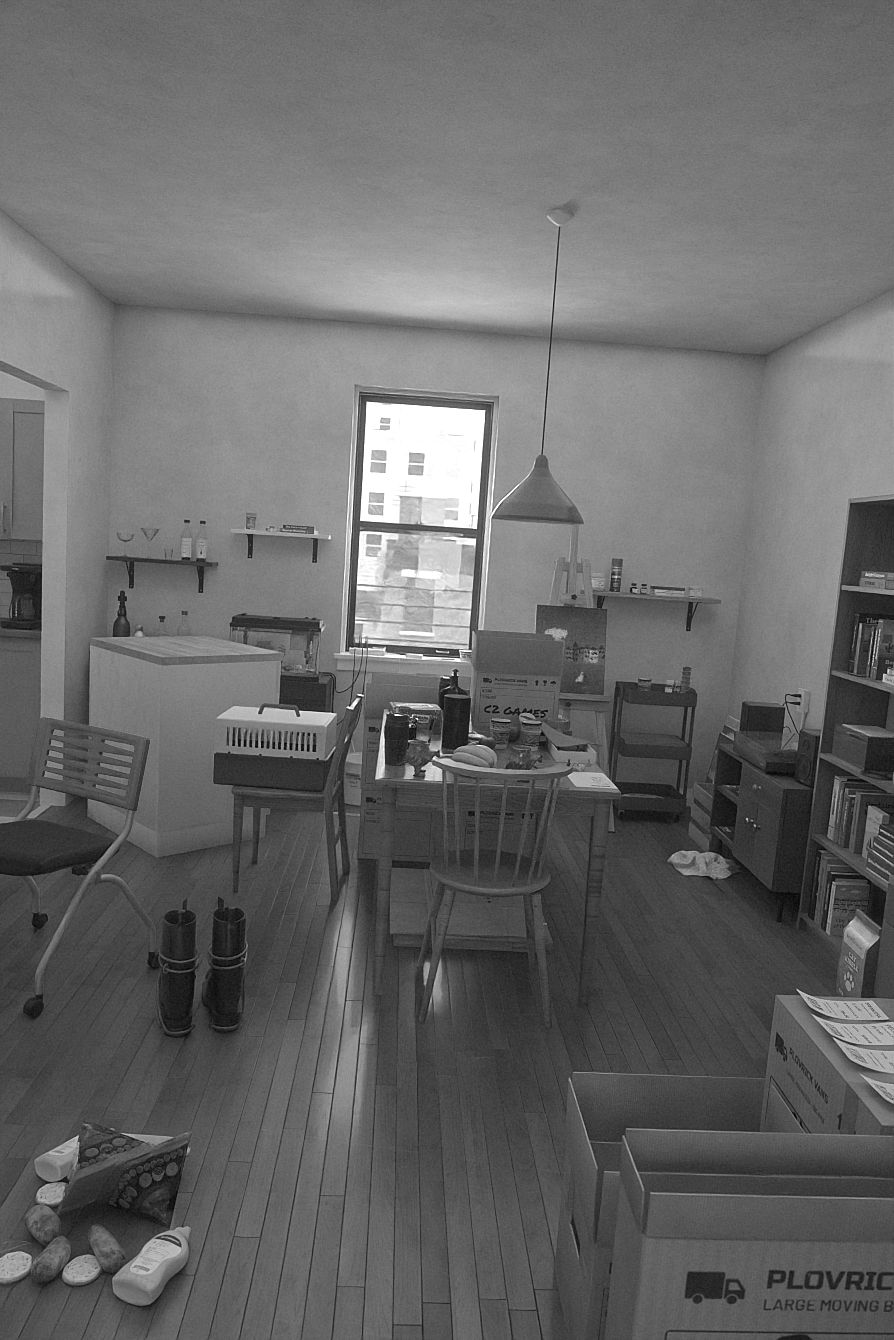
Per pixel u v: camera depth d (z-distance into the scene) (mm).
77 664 5135
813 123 2638
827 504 4628
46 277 4368
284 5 2228
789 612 5009
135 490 5520
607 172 3083
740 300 4465
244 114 2831
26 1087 2510
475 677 4054
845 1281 1358
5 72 2650
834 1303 1362
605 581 5594
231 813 4590
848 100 2493
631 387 5567
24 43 2480
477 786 2888
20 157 3276
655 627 5764
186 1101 2501
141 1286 1809
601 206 3389
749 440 5638
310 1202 2150
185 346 5426
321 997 3126
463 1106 2565
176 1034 2803
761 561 5447
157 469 5510
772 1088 1945
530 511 3476
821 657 4595
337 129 2895
